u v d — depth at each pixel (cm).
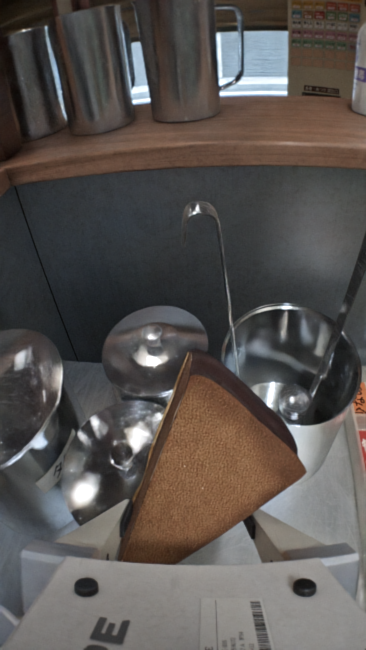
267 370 42.3
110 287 57.1
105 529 12.5
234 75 767.3
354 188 39.5
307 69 168.6
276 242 46.7
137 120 49.4
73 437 31.0
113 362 34.6
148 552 14.8
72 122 46.4
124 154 39.4
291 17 155.0
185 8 35.6
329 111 45.1
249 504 14.0
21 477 25.9
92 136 46.0
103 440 28.2
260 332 37.9
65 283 58.2
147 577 7.7
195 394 13.5
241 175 41.6
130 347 35.5
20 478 25.8
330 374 35.9
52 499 29.9
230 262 50.1
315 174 39.6
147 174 43.6
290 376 41.9
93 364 49.8
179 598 6.8
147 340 34.0
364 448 34.4
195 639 5.3
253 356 40.0
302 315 35.6
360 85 41.3
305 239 45.5
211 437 13.7
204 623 5.8
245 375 41.6
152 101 45.8
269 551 11.4
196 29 37.5
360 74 40.5
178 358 33.8
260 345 39.2
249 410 14.1
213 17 38.3
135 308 59.2
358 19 137.2
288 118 42.6
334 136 35.9
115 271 54.8
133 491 24.8
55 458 28.5
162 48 39.2
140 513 14.6
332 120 41.2
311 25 152.1
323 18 146.5
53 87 48.9
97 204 47.6
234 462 13.8
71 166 41.3
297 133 37.2
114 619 5.9
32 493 27.6
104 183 45.4
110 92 43.5
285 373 42.0
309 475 33.0
